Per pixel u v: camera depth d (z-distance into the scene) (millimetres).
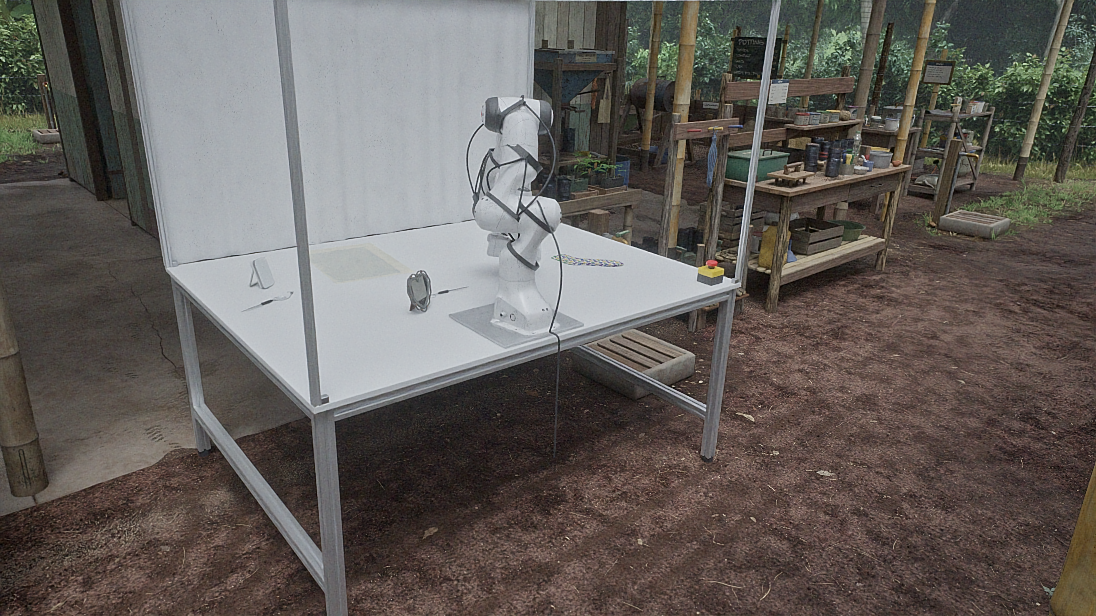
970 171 9914
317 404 1761
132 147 5480
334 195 3013
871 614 2259
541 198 2157
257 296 2432
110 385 3452
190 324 2746
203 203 2712
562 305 2455
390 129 3086
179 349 3841
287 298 2419
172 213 2652
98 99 6461
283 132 2817
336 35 2837
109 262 5113
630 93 9775
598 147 7934
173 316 4253
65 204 6547
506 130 2155
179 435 3065
